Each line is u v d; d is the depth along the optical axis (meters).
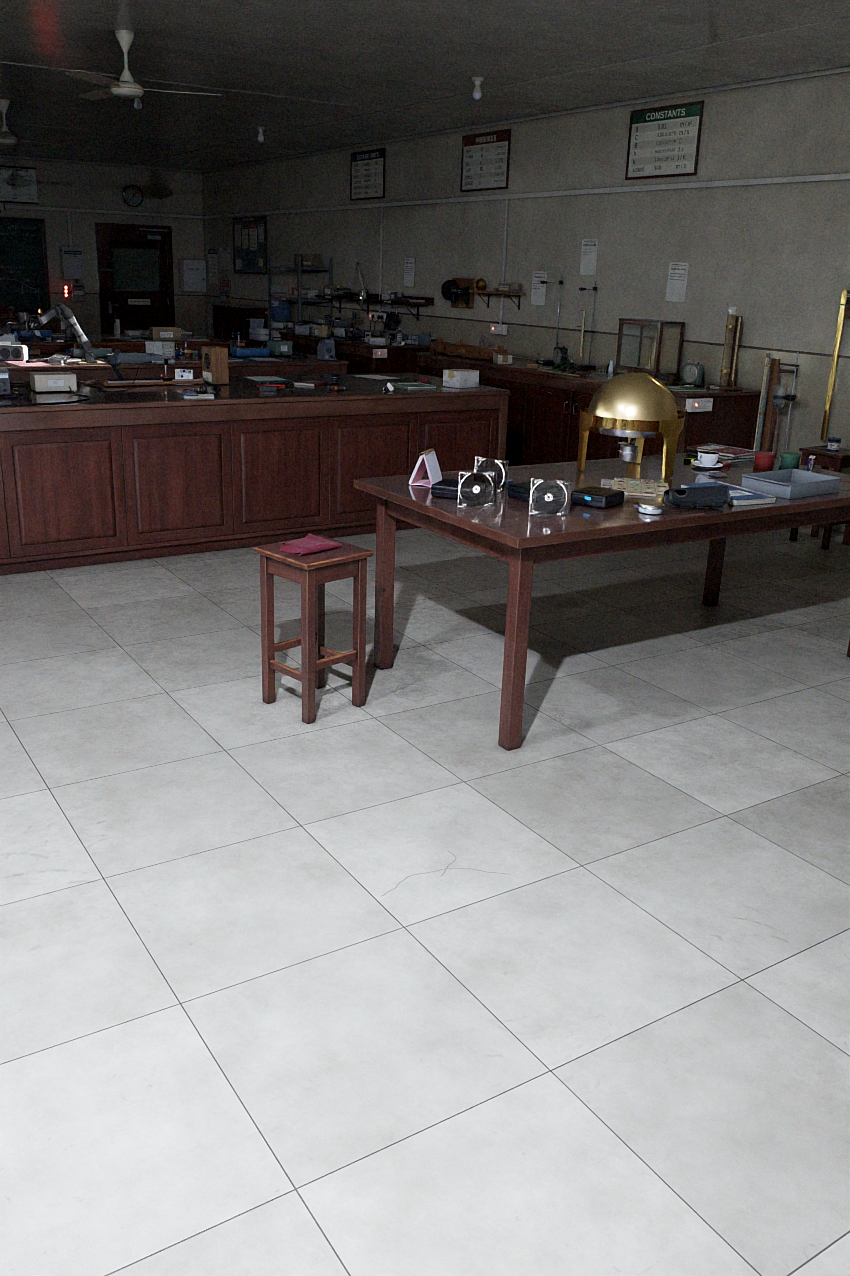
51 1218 1.814
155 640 4.661
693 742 3.831
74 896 2.754
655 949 2.628
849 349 7.006
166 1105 2.076
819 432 7.307
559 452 8.488
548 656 4.650
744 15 5.535
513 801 3.350
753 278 7.577
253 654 4.538
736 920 2.761
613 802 3.367
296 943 2.600
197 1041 2.254
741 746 3.812
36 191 14.539
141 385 6.393
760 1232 1.840
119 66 7.633
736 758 3.714
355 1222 1.833
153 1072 2.161
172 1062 2.191
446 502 3.838
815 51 6.289
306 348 12.073
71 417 5.429
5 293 14.696
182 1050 2.226
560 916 2.752
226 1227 1.813
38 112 10.094
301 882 2.861
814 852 3.109
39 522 5.517
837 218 6.927
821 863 3.051
